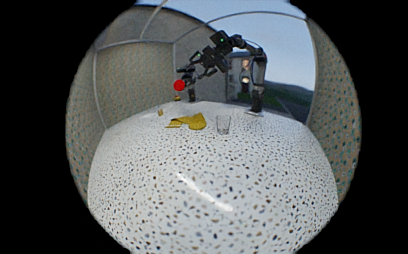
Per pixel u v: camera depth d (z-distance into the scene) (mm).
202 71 2377
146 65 589
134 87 590
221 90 3666
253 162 202
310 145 210
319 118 223
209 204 117
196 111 591
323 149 155
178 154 236
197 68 2170
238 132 337
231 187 148
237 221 82
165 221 72
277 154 213
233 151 245
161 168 185
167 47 663
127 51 292
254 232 53
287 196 95
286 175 143
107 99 345
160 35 822
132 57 390
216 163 209
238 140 291
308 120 354
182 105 793
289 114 2884
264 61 359
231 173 180
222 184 156
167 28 795
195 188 148
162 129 373
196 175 177
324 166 95
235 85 4913
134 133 342
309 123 343
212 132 342
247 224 72
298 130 329
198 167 198
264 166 185
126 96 543
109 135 314
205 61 276
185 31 1180
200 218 91
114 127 437
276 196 106
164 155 228
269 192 120
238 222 80
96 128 211
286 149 224
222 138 305
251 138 297
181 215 91
